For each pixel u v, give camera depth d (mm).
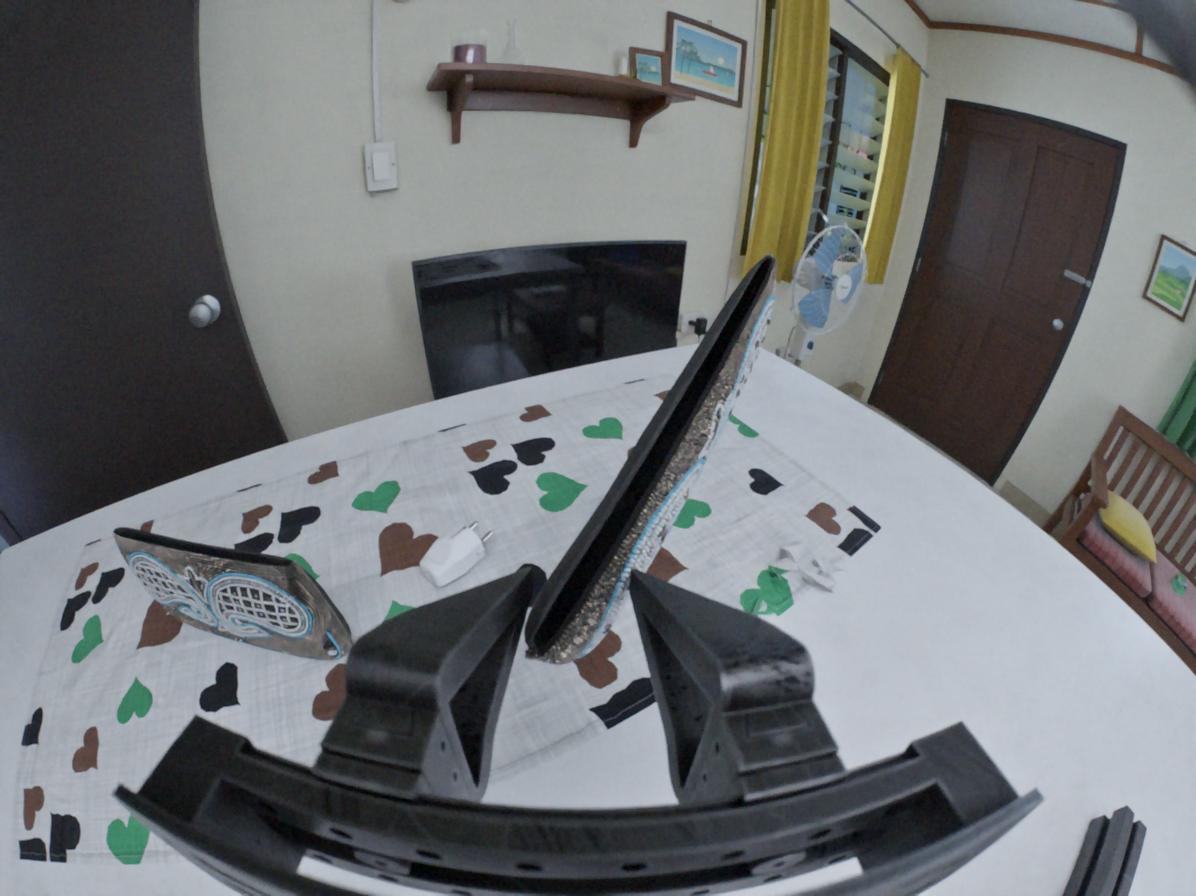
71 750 98
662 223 1217
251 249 686
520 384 598
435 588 310
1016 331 1481
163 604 208
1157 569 687
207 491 373
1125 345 925
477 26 637
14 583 171
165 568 184
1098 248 914
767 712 61
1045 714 181
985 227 1439
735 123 1102
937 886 110
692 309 1487
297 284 796
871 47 1084
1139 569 712
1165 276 626
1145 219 628
